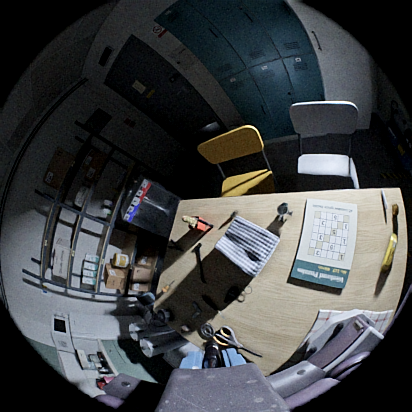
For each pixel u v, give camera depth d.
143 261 1.603
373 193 0.189
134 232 1.466
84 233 1.275
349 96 0.400
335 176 0.494
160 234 1.344
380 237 0.139
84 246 1.251
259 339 0.255
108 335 0.768
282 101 0.837
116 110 1.543
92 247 1.341
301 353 0.143
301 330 0.197
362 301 0.108
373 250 0.148
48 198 0.688
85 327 0.659
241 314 0.337
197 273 0.515
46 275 0.691
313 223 0.320
